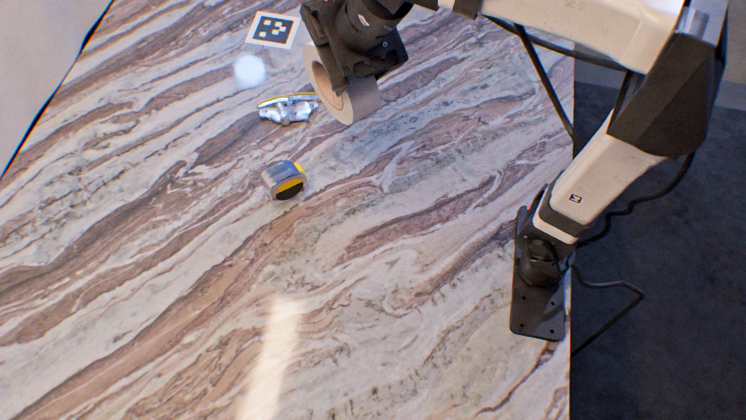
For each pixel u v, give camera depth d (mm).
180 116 929
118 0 1063
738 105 2068
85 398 701
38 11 872
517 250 814
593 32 446
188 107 939
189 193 855
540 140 930
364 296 782
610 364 1568
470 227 843
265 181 807
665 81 426
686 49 399
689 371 1565
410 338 754
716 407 1519
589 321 1629
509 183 885
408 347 748
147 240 813
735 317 1651
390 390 719
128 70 976
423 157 904
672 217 1816
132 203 843
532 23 467
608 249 1749
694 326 1632
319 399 710
